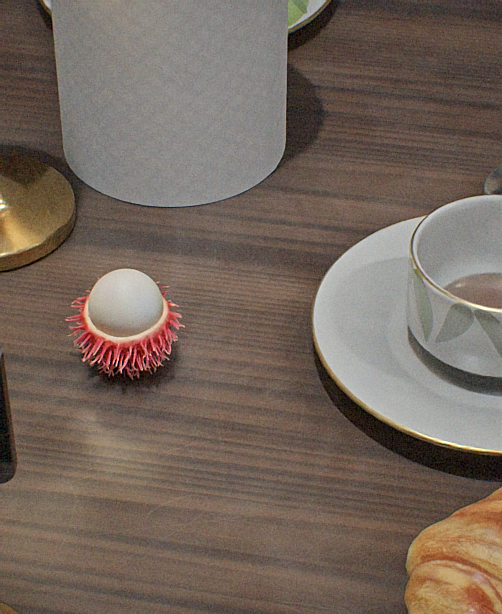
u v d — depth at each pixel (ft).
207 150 2.873
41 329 2.696
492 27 3.396
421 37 3.367
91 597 2.277
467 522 2.206
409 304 2.564
